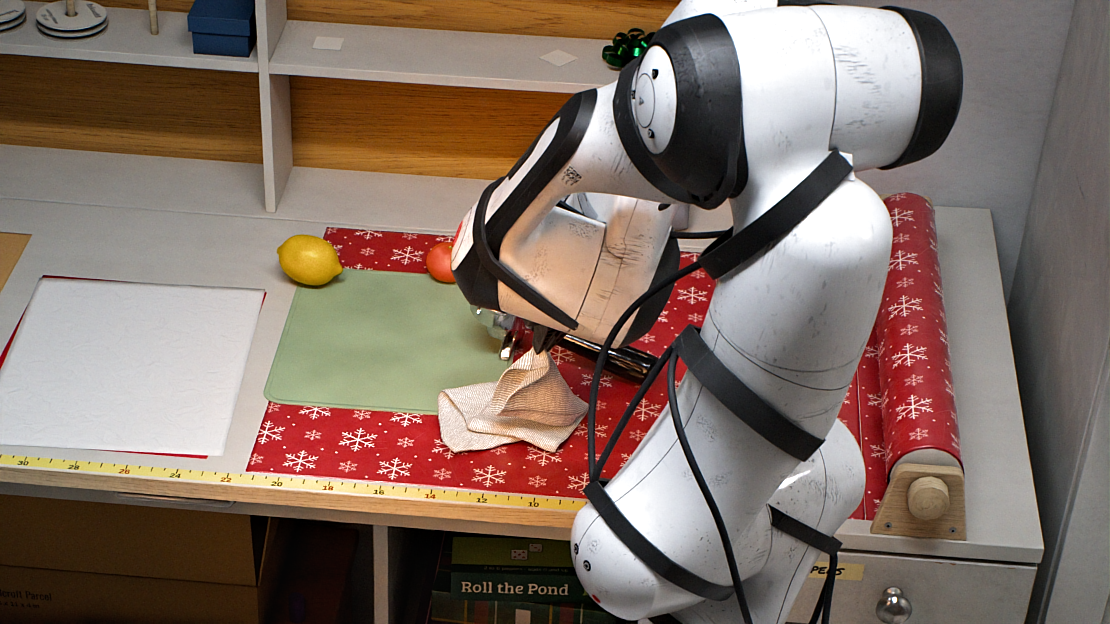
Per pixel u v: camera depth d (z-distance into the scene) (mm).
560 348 2289
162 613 2651
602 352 1545
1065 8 2387
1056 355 2277
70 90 2583
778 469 1492
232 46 2404
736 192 1390
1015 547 2021
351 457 2124
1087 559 2166
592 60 2416
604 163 1587
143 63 2419
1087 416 2092
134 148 2621
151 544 2572
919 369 2095
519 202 1669
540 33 2465
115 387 2217
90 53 2419
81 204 2529
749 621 1545
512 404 2105
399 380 2234
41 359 2257
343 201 2541
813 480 1581
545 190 1647
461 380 2235
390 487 2085
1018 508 2068
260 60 2399
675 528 1512
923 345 2129
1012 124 2476
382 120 2556
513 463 2119
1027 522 2050
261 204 2532
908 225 2321
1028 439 2393
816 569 2063
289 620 2716
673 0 2423
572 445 2145
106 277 2394
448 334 2307
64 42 2432
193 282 2388
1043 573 2239
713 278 1441
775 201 1380
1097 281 2106
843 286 1378
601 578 1536
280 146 2513
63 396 2202
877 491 2088
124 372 2240
